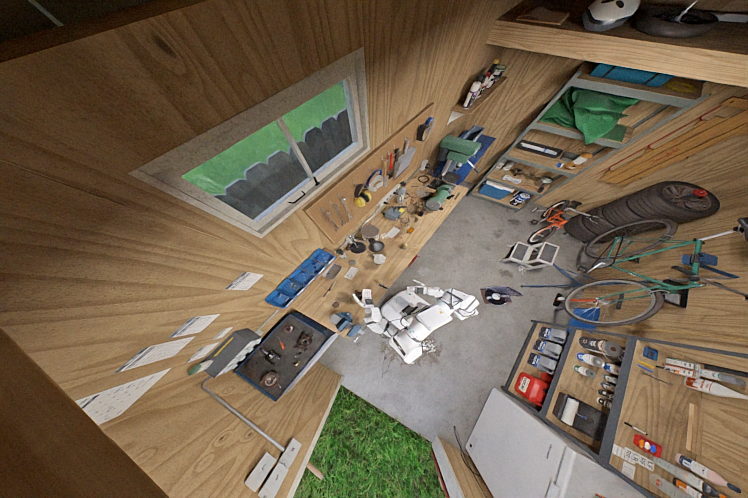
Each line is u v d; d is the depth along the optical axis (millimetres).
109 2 267
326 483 1573
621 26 1024
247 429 964
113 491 58
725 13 1012
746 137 1414
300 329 1392
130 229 389
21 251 299
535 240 2579
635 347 1239
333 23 441
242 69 367
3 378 71
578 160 1842
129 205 364
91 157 294
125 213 367
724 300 1306
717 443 996
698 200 1727
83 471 59
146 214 394
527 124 1970
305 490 1597
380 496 1519
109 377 580
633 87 1269
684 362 1136
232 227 583
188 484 677
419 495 1556
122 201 353
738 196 1636
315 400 1409
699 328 1315
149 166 352
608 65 1248
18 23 233
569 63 1477
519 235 2617
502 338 2072
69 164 283
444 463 1468
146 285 489
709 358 1196
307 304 1416
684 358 1207
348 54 520
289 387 1278
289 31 387
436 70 940
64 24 253
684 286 1206
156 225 421
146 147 333
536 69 1585
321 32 434
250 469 808
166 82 305
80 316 418
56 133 259
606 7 939
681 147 1539
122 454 67
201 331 794
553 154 1984
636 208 1858
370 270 1522
